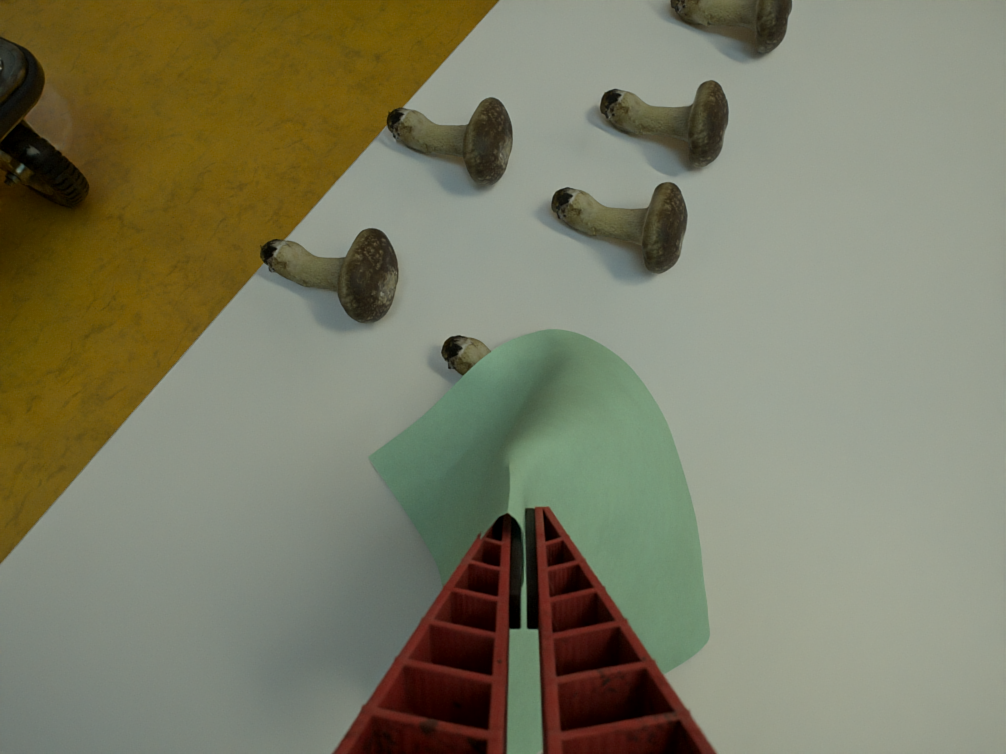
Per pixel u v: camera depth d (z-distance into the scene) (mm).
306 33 1368
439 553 237
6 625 232
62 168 1080
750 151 311
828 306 283
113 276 1160
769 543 247
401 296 281
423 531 244
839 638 236
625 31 337
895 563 245
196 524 246
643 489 193
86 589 237
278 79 1323
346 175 302
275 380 267
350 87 1319
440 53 1354
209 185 1231
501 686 80
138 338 1119
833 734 225
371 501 250
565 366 216
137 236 1190
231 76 1324
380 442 258
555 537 128
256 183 1234
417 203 297
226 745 220
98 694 225
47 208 1208
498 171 286
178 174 1239
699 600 226
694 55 332
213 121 1284
